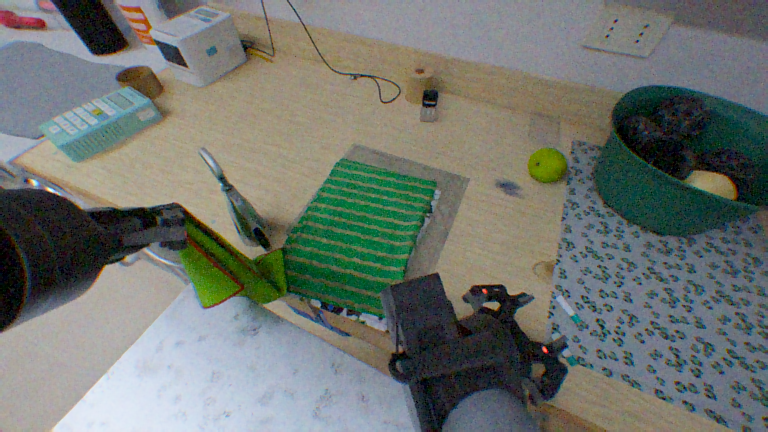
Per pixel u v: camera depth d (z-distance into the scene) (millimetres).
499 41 669
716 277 490
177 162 638
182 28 737
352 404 398
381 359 1063
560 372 341
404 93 791
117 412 391
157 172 621
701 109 523
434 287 271
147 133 692
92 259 185
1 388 1177
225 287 371
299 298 461
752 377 406
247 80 823
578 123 712
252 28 892
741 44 521
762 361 417
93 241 186
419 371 189
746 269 499
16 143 670
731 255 514
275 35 877
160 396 402
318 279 468
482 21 654
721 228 546
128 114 663
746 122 524
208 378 415
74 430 380
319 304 454
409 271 493
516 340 338
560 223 552
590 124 702
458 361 201
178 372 419
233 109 747
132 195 585
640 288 479
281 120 723
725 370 411
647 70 600
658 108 546
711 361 417
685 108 526
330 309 450
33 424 1111
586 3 564
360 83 817
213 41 775
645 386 399
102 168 627
